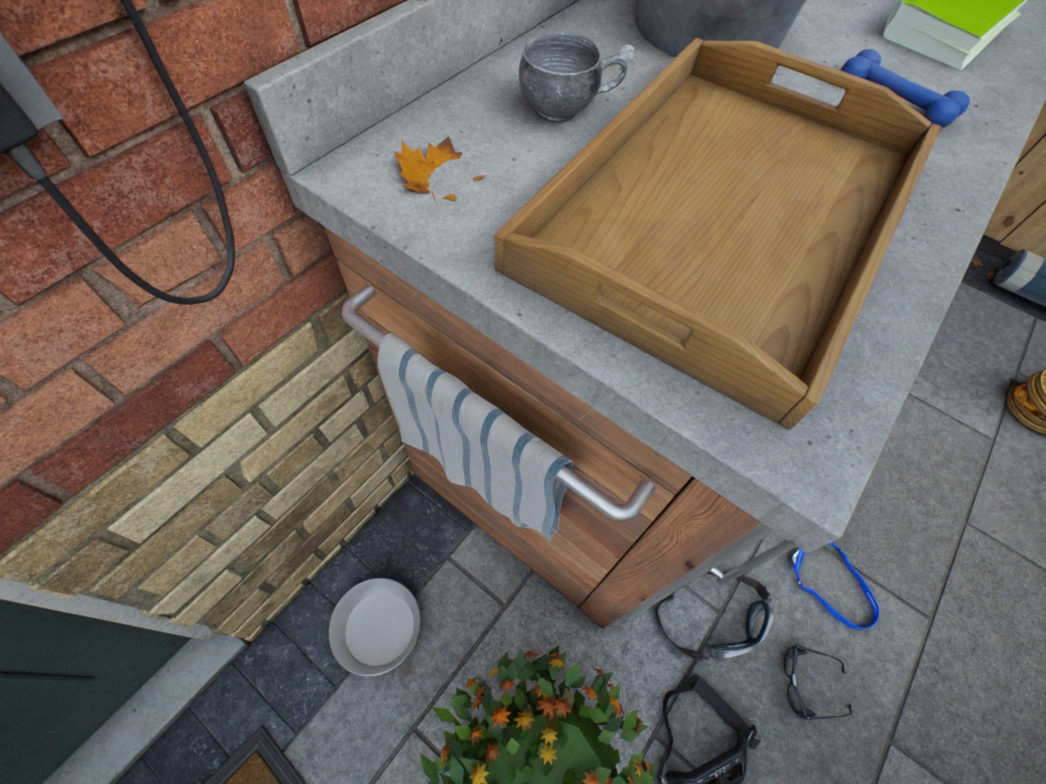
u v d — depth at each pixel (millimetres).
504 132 597
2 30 340
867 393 437
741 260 497
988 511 1369
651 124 601
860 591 1253
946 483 1404
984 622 1229
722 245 506
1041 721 1131
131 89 414
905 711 1130
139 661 1010
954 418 1510
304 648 1144
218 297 587
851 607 1234
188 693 1076
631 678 1140
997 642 1208
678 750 1077
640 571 764
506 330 476
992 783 1071
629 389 430
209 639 1117
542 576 1210
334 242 652
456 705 887
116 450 593
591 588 1005
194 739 1054
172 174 474
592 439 575
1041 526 1354
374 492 1232
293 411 809
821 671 1162
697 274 485
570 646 1167
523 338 467
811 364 424
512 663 880
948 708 1136
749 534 595
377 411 1020
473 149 579
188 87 445
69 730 957
